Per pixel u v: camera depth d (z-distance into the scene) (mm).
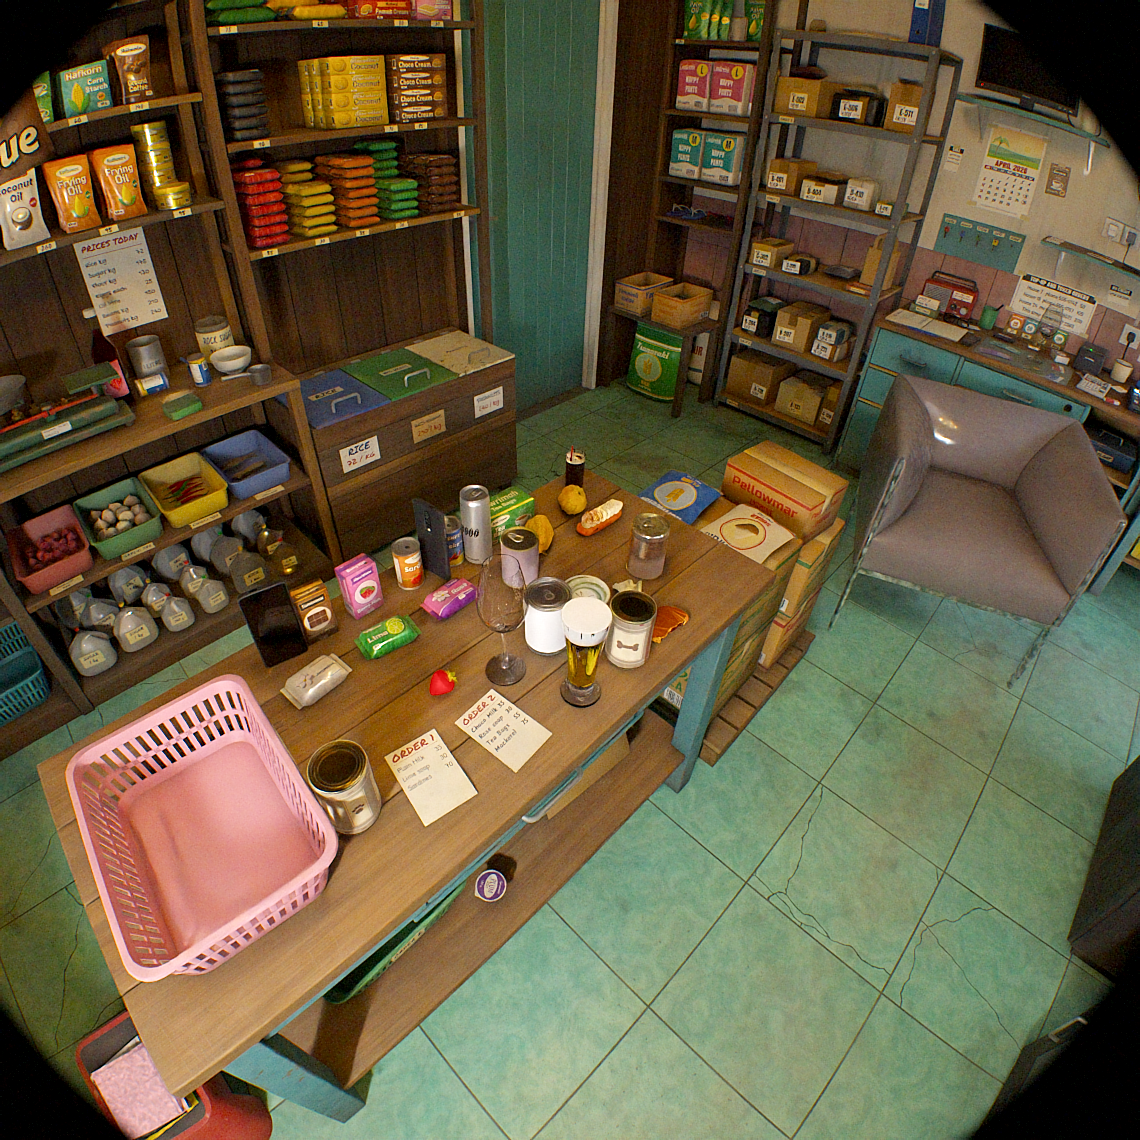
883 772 1752
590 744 925
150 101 1347
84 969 1274
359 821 790
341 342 2381
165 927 692
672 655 1061
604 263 3228
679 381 3276
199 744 872
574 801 1485
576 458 1361
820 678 2023
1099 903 1245
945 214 2537
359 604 1094
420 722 948
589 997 1312
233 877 750
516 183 2680
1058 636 2173
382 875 768
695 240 3541
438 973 1186
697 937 1413
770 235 3203
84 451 1522
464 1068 1197
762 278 3352
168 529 1836
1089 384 2108
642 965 1365
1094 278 2216
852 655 2102
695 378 3646
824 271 2871
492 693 989
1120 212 2009
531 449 3119
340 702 972
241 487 1924
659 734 1634
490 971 1351
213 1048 602
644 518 1180
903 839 1591
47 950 1291
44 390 1707
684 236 3538
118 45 1243
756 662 1868
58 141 1411
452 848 799
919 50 2009
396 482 2326
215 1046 604
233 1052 608
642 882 1515
